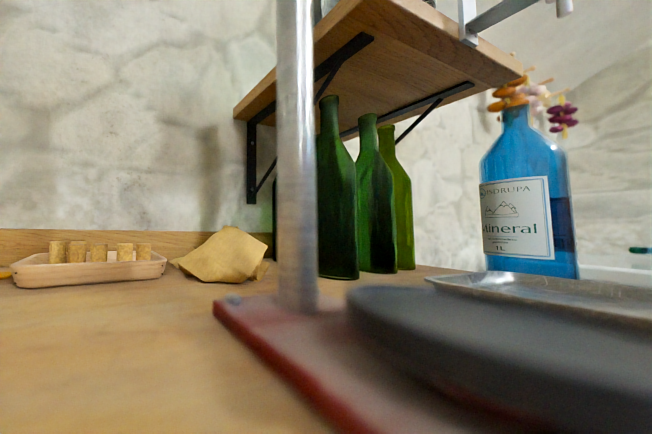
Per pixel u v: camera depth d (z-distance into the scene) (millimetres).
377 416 74
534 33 1020
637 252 947
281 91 182
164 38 535
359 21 296
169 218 504
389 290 127
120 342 145
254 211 588
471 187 987
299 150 169
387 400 81
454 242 912
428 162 888
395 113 515
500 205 358
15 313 188
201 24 566
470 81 408
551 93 1344
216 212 546
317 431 84
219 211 549
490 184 371
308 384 95
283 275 171
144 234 459
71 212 441
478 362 61
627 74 1198
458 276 308
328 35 318
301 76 172
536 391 54
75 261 290
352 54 344
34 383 106
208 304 220
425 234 850
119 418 88
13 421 86
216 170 563
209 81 559
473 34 324
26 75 423
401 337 76
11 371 115
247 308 170
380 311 86
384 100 474
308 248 163
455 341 65
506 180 352
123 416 89
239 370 119
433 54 348
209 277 299
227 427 85
